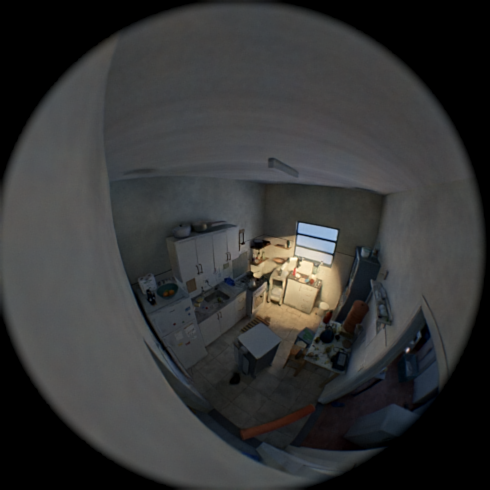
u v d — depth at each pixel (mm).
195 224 2054
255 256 3639
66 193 67
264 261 3614
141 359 185
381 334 719
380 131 222
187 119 381
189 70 132
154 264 1708
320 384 1326
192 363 1773
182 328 1514
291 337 2413
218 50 82
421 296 341
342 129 344
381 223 1634
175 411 111
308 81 155
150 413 54
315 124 378
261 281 3043
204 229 1945
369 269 1528
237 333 2602
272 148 768
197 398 755
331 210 2407
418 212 499
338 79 106
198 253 1890
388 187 936
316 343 1517
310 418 799
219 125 469
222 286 2787
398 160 329
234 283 2792
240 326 2783
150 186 1420
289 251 3333
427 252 366
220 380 1613
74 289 66
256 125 471
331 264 2718
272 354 1655
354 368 849
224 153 902
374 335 842
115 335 129
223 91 239
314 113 303
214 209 2300
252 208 3080
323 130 408
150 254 1638
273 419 924
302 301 2968
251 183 2853
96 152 208
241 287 2755
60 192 52
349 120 263
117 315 200
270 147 753
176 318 1422
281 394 1321
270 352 1556
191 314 1591
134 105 196
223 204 2421
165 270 1858
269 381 1576
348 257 2375
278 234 3419
